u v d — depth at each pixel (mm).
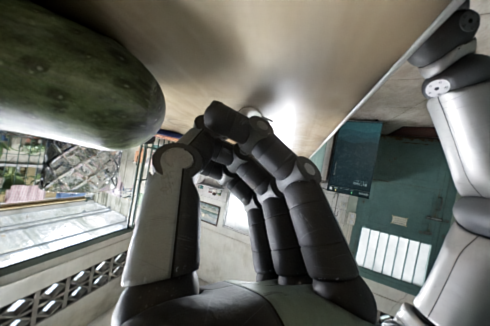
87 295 1738
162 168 56
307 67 59
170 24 51
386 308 1810
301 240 57
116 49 54
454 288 254
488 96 216
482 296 233
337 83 66
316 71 61
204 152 73
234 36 51
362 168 1514
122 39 62
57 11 54
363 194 1500
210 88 91
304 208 59
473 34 215
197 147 70
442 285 268
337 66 56
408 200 1793
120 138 63
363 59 51
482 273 237
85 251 1647
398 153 1848
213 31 50
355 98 74
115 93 53
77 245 1642
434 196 1712
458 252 265
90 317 1807
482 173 239
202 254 2787
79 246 1633
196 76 81
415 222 1760
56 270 1456
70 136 56
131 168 3640
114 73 52
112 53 52
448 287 260
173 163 58
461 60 227
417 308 288
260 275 80
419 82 934
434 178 1722
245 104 106
